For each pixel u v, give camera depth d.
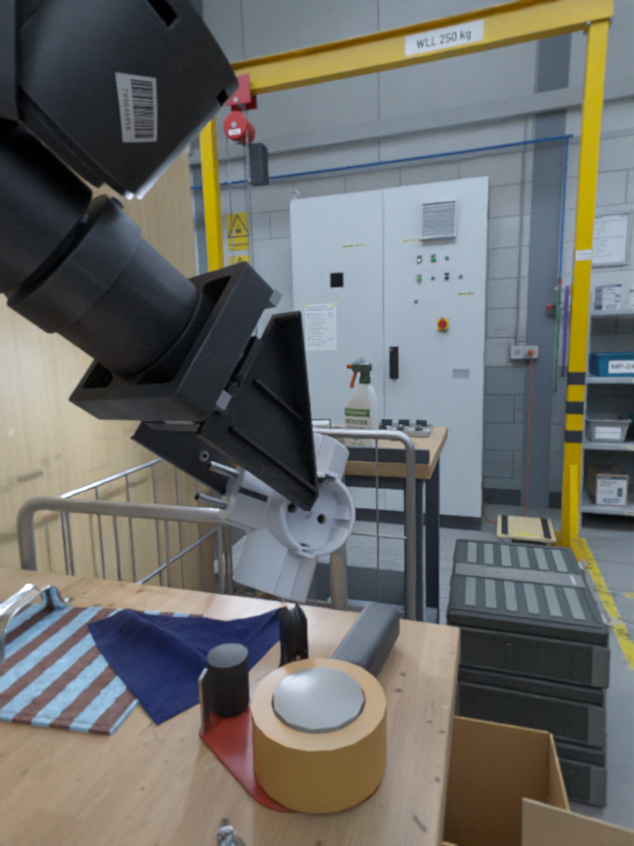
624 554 2.990
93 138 0.180
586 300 2.825
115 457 1.199
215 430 0.237
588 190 2.749
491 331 3.733
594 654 1.366
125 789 0.418
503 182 3.571
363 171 3.833
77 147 0.182
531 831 0.676
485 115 3.495
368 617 0.569
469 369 3.217
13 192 0.186
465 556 1.817
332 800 0.385
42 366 1.003
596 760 1.412
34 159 0.192
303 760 0.381
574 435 2.941
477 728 1.184
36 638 0.626
